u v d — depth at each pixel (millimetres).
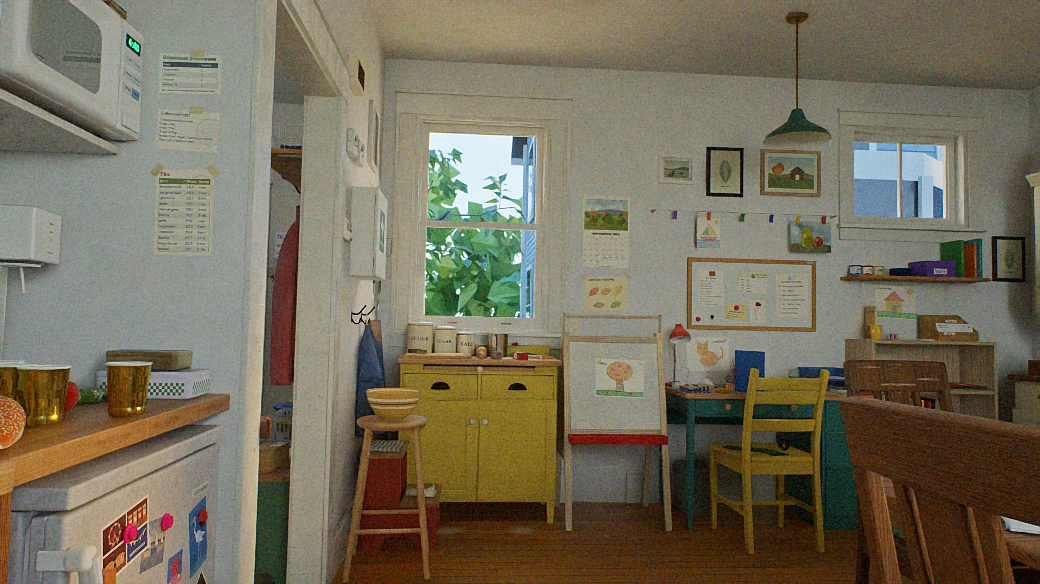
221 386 1662
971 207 4458
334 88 2703
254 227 1697
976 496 802
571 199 4272
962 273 4226
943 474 846
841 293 4380
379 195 3199
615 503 4175
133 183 1668
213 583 1526
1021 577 1880
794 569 3090
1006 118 4526
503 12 3569
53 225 1524
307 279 2728
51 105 1386
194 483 1404
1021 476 740
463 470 3691
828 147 4420
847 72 4297
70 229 1652
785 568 3100
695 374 4280
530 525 3681
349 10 2992
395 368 4138
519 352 3771
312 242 2736
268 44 1774
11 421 936
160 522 1251
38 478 1012
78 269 1649
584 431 3720
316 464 2696
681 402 3824
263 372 5037
